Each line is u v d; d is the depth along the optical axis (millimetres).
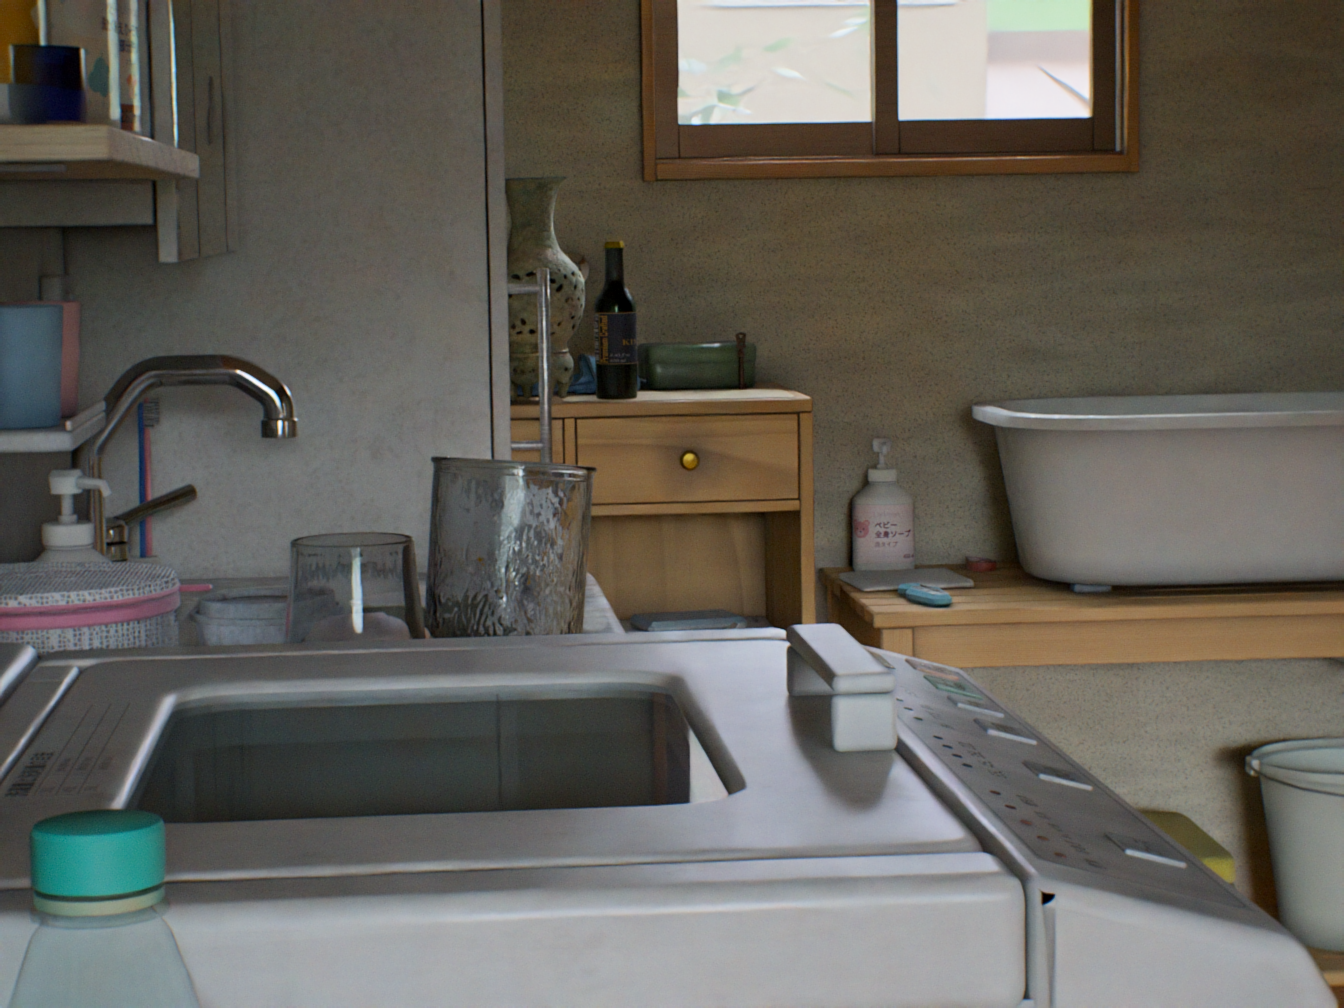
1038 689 4128
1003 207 4065
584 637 1426
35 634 1758
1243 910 939
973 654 3624
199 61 2385
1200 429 3662
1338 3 4083
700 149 4079
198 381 2502
